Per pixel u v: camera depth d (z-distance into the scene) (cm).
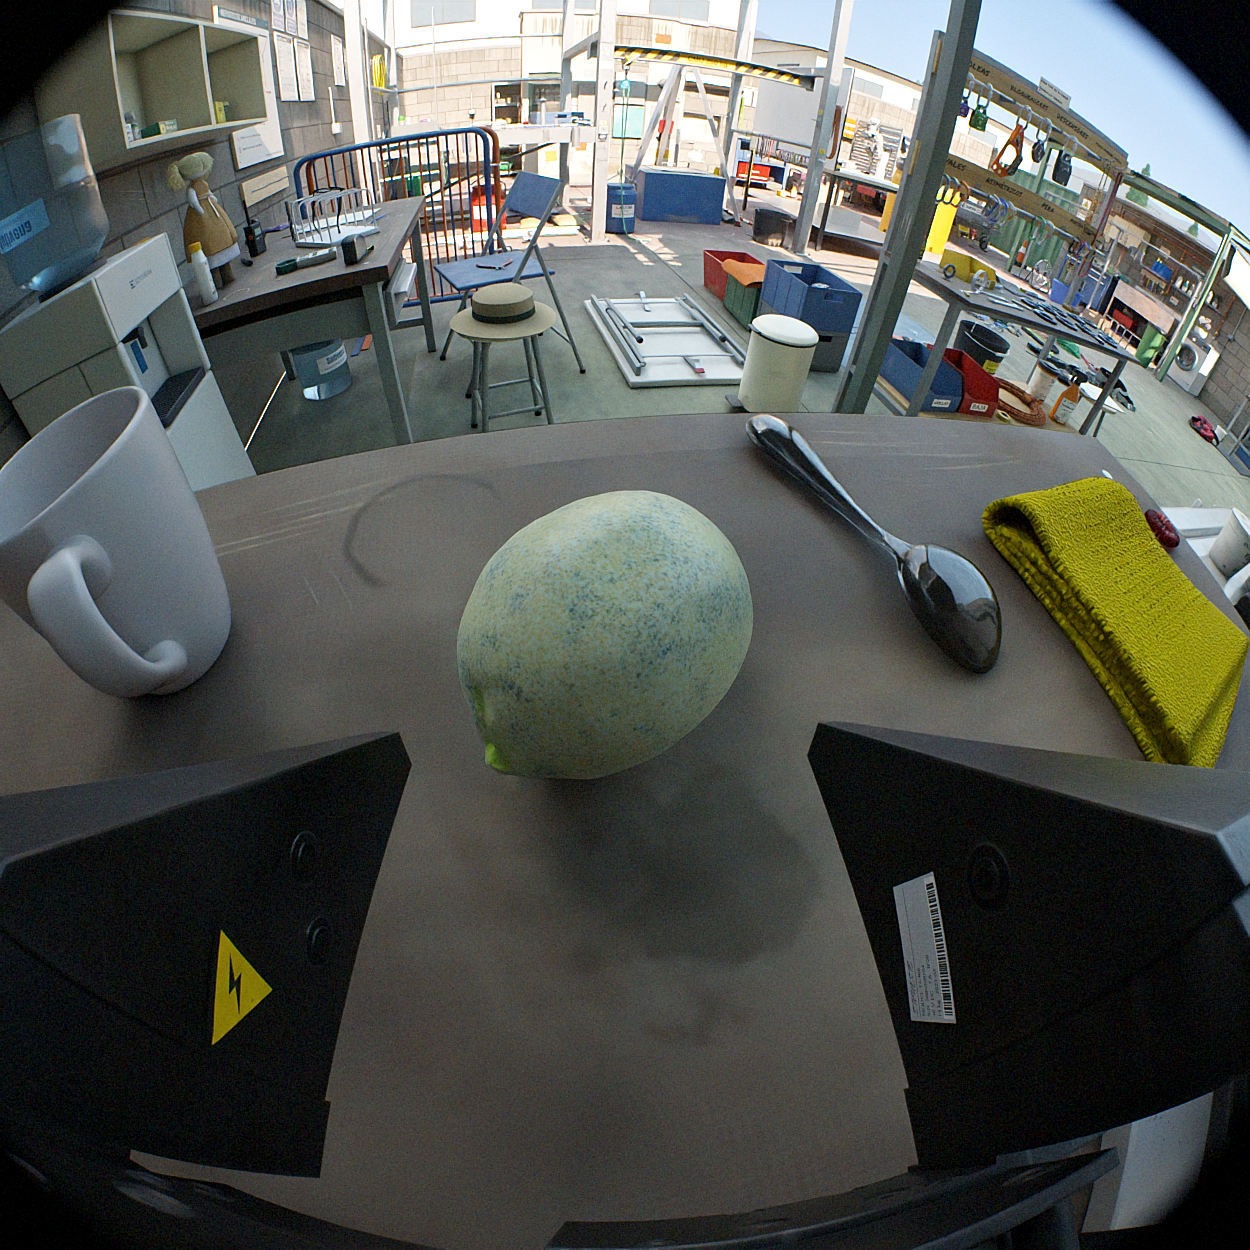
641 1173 9.7
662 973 13.2
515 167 610.6
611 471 25.8
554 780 16.6
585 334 233.5
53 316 47.8
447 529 22.9
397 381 124.3
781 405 185.1
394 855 14.7
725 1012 12.6
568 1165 9.7
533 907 14.2
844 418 30.9
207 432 94.7
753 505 24.9
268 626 19.4
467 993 12.6
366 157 250.8
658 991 12.9
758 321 169.1
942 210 471.7
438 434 178.6
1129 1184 5.4
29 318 45.1
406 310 255.4
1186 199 248.9
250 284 98.8
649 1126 10.5
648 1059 11.7
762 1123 10.5
